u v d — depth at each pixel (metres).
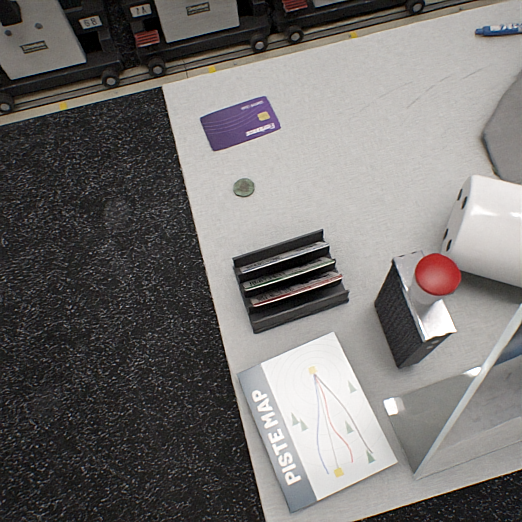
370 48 0.612
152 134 1.603
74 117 1.644
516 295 0.482
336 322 0.479
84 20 1.565
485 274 0.449
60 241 1.466
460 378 0.453
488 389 0.253
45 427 1.261
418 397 0.449
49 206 1.515
